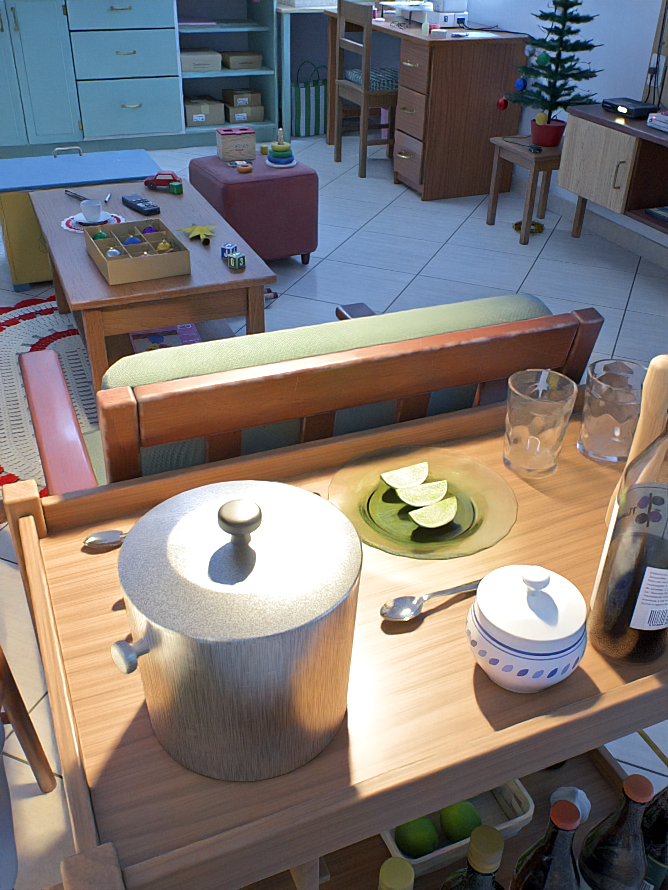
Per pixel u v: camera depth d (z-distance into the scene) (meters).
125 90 4.799
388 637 0.713
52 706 0.605
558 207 4.203
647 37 3.471
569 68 3.689
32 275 3.231
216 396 0.844
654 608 0.651
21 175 3.172
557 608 0.634
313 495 0.627
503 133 4.327
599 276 3.525
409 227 3.994
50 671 0.632
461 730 0.634
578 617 0.635
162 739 0.604
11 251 3.156
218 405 0.853
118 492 0.829
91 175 3.195
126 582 0.544
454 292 3.343
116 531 0.814
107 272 2.190
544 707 0.654
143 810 0.573
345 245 3.766
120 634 0.708
